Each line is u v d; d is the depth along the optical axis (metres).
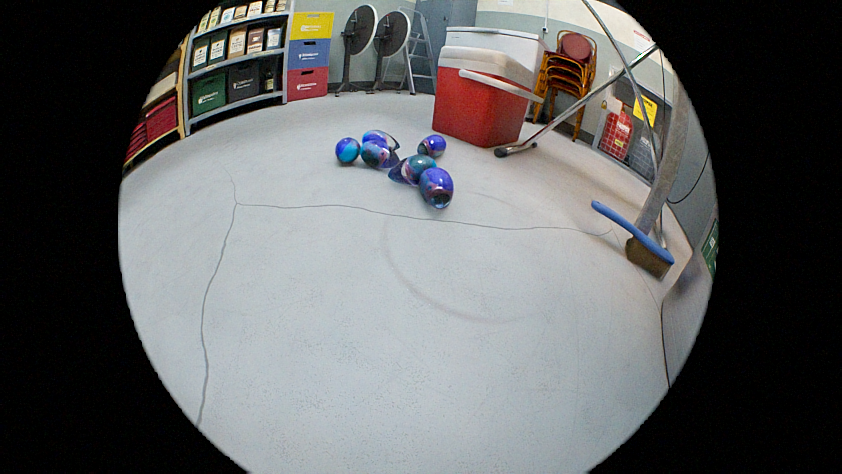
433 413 0.137
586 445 0.080
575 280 0.269
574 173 0.696
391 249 0.287
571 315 0.221
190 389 0.077
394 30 1.652
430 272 0.263
